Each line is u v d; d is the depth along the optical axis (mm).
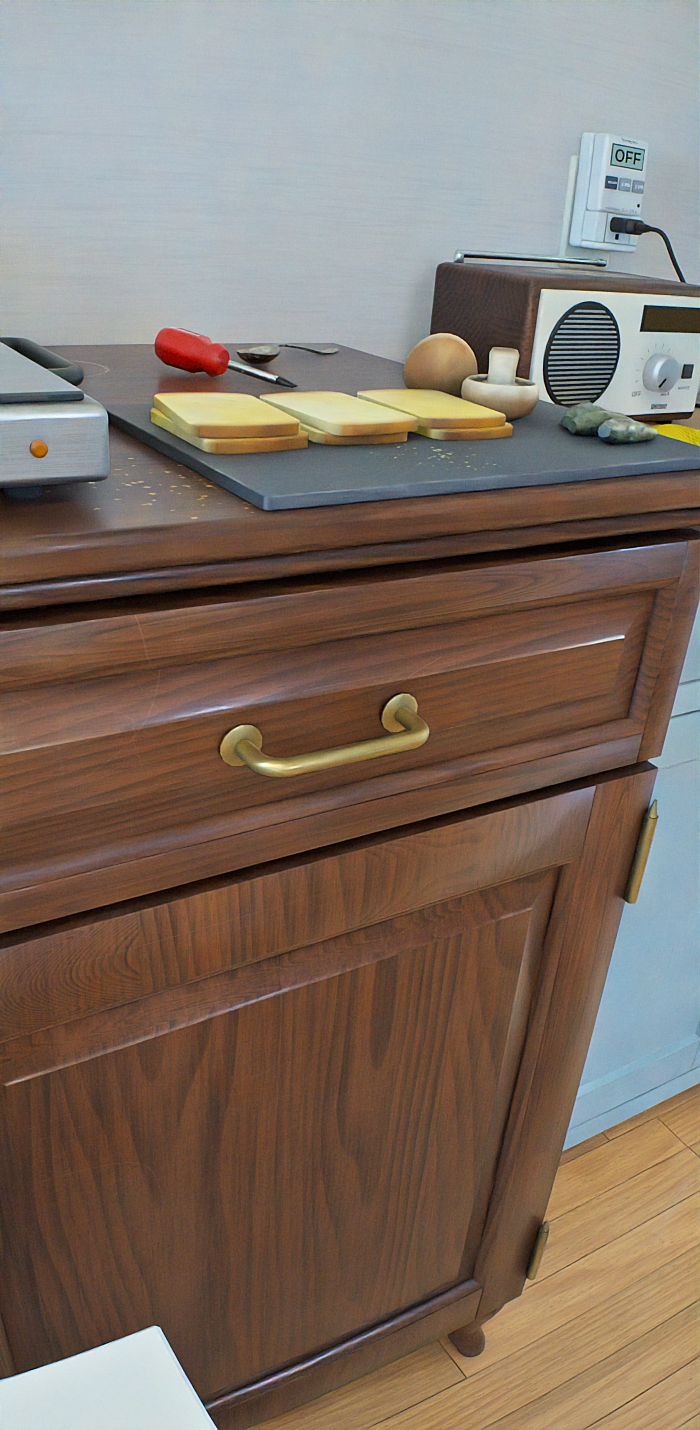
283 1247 700
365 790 548
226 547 429
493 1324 1054
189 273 886
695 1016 1198
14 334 837
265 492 443
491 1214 838
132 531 408
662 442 602
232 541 429
